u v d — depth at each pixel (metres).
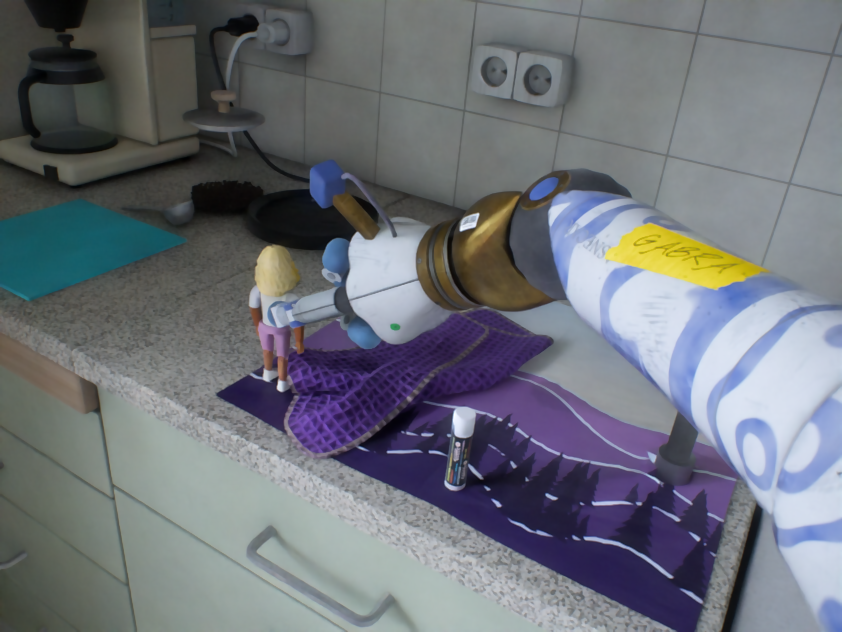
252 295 0.617
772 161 0.853
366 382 0.614
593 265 0.317
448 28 1.008
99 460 0.770
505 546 0.503
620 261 0.301
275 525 0.636
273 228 0.919
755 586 0.500
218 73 1.082
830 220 0.843
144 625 0.872
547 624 0.473
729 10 0.818
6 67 1.149
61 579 0.963
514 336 0.758
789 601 0.490
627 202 0.339
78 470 0.808
